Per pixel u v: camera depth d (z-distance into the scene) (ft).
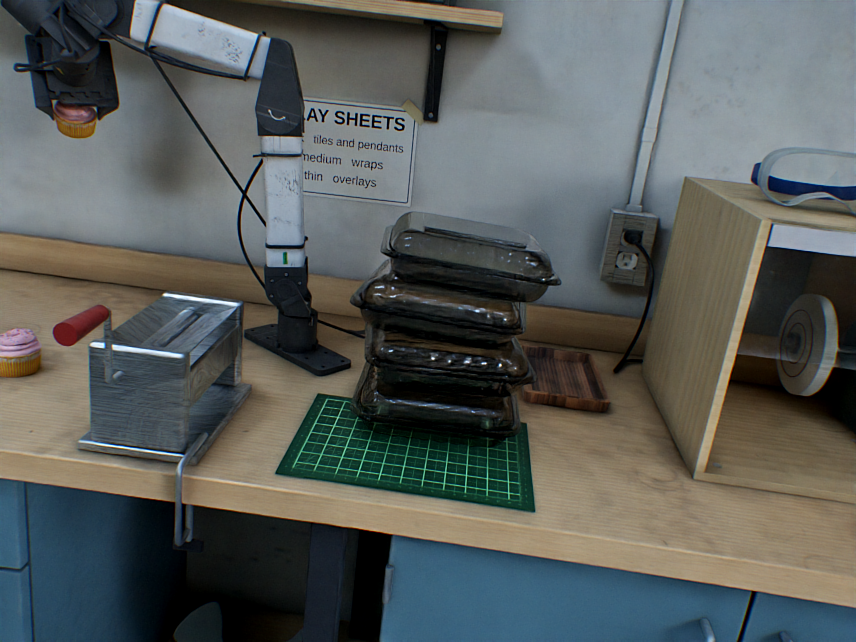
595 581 2.878
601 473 3.133
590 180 4.297
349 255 4.563
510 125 4.240
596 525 2.765
